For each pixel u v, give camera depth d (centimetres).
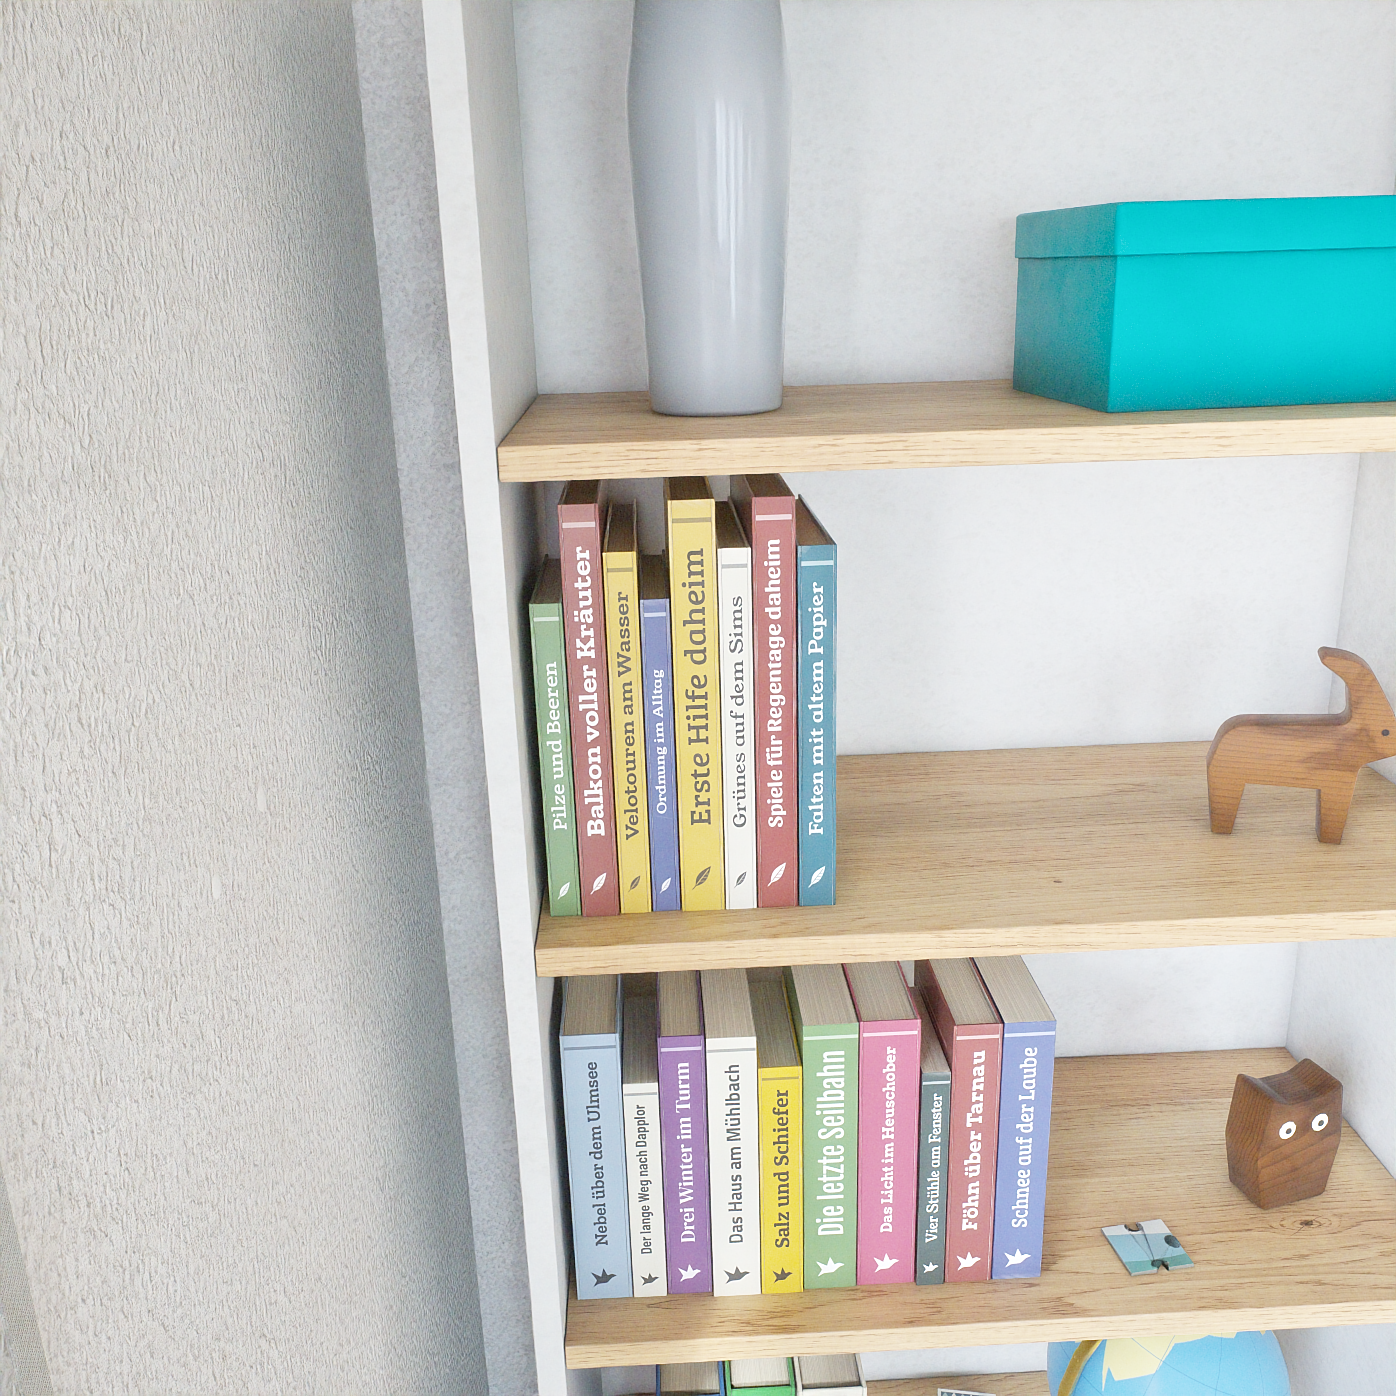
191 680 58.2
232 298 66.3
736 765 84.1
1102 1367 109.6
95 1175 46.6
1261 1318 94.4
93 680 48.1
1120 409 79.9
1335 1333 117.7
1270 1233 101.2
